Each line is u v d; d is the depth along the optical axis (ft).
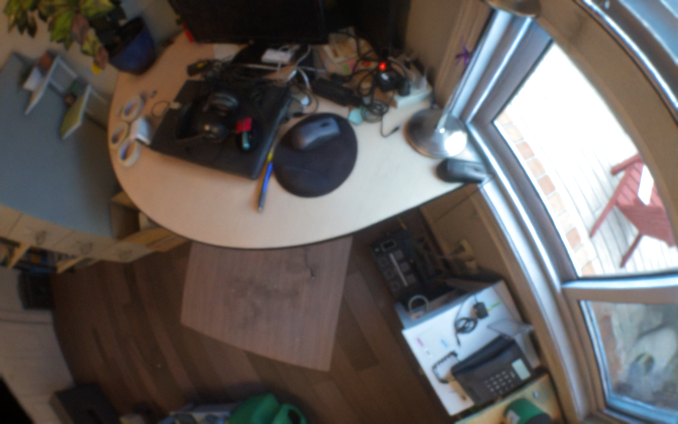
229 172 1.914
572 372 1.571
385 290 3.948
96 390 2.105
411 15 1.980
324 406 3.168
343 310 3.820
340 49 2.358
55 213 1.624
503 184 2.164
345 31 2.422
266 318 3.704
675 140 0.526
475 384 1.837
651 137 0.636
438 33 1.783
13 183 0.892
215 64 2.405
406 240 4.221
